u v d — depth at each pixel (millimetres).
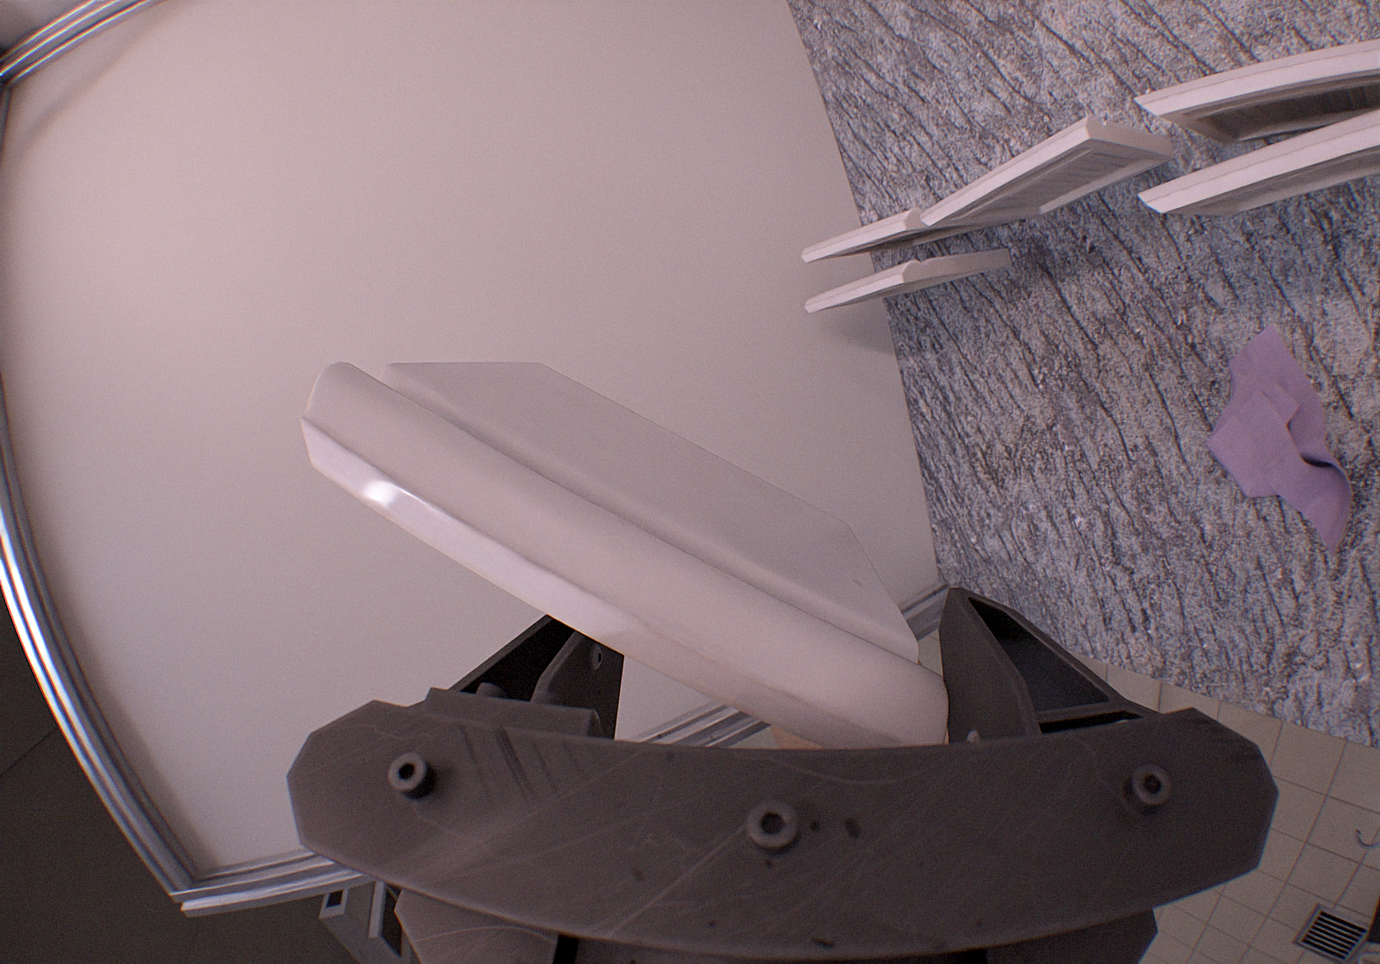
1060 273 423
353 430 98
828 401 629
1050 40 333
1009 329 496
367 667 447
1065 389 458
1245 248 265
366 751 50
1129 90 296
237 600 393
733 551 133
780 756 50
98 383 320
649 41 520
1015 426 527
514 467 110
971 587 658
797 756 50
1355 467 224
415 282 452
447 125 448
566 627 114
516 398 163
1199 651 373
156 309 345
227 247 372
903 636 134
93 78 260
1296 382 256
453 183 457
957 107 448
